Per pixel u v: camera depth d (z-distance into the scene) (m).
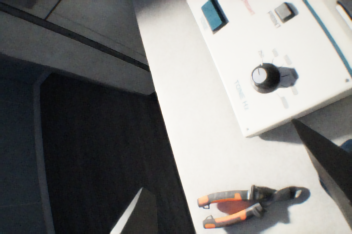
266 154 0.372
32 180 2.154
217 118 0.436
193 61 0.486
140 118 1.564
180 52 0.510
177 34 0.522
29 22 0.617
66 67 0.897
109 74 1.049
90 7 0.651
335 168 0.051
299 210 0.324
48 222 2.080
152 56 0.559
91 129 1.881
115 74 1.065
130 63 1.015
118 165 1.631
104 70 1.006
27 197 2.027
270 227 0.347
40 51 0.756
